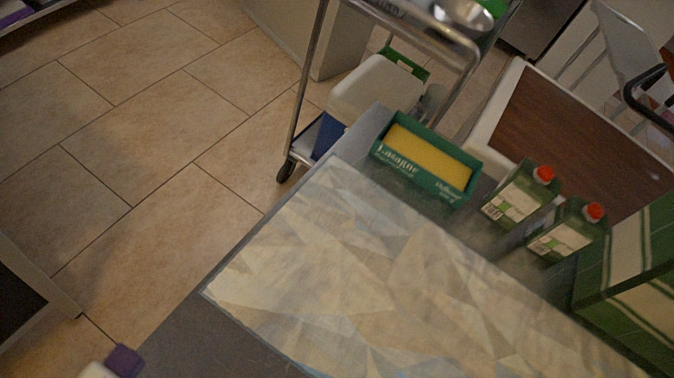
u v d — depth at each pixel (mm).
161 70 1814
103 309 1179
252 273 488
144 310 1219
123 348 178
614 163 988
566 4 2409
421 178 645
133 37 1885
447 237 613
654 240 505
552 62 2723
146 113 1651
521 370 520
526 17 2608
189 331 429
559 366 541
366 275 534
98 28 1851
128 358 176
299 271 508
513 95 1011
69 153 1438
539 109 1014
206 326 437
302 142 1558
